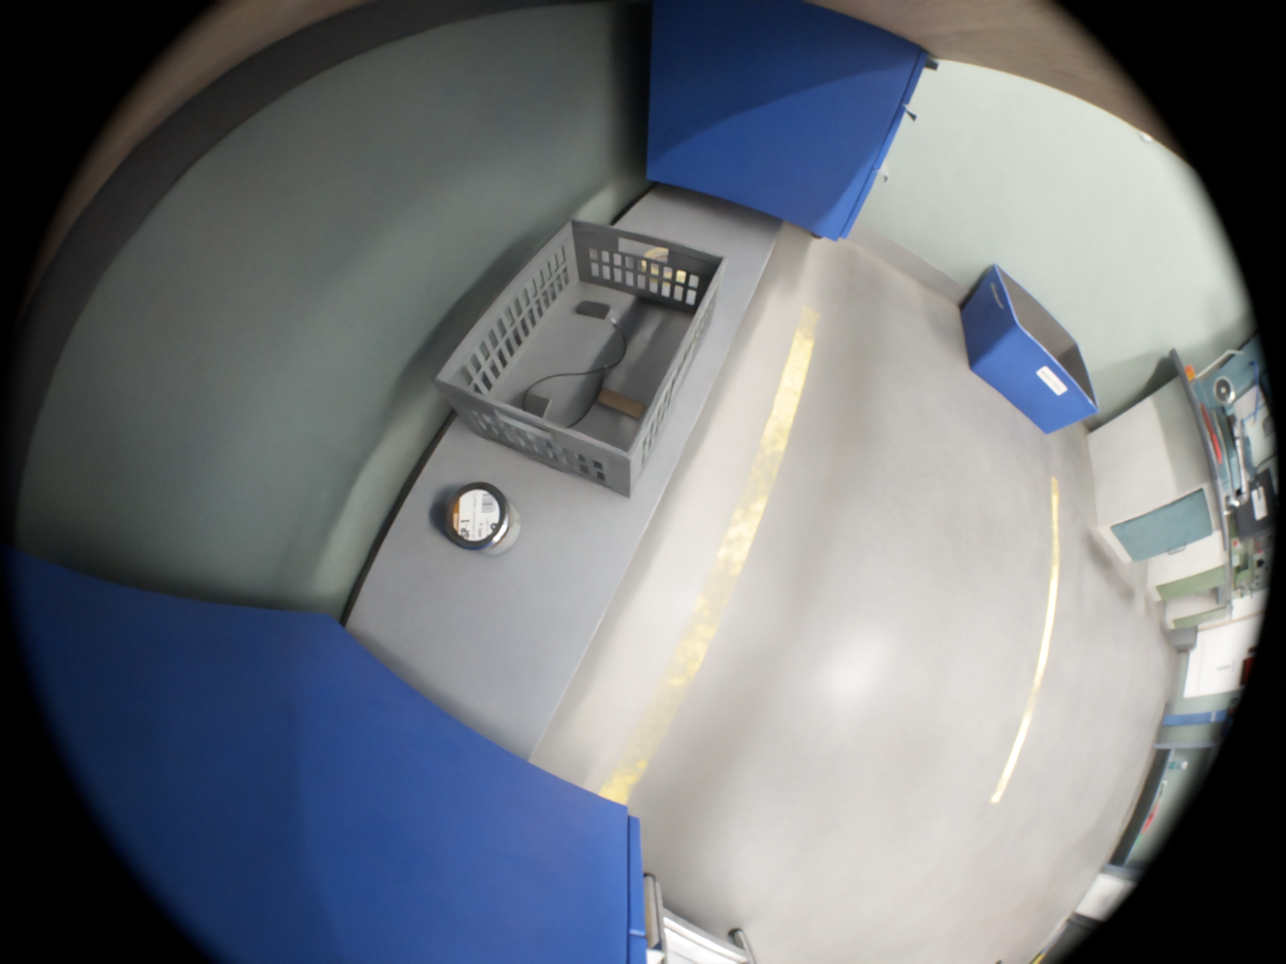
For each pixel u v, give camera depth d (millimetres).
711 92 479
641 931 141
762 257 771
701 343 672
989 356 836
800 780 581
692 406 627
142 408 132
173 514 200
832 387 884
